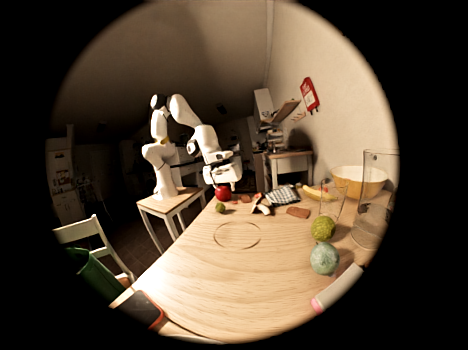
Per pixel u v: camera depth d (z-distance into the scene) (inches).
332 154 18.01
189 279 4.44
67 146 28.80
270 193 15.32
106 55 12.89
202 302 2.73
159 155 23.23
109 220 50.17
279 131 59.89
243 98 93.74
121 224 48.30
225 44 30.69
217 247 7.59
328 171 20.34
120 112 61.81
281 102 48.50
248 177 134.23
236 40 28.16
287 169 33.09
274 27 16.24
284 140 59.45
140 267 21.21
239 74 56.32
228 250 7.09
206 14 13.40
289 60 22.77
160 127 22.65
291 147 44.50
